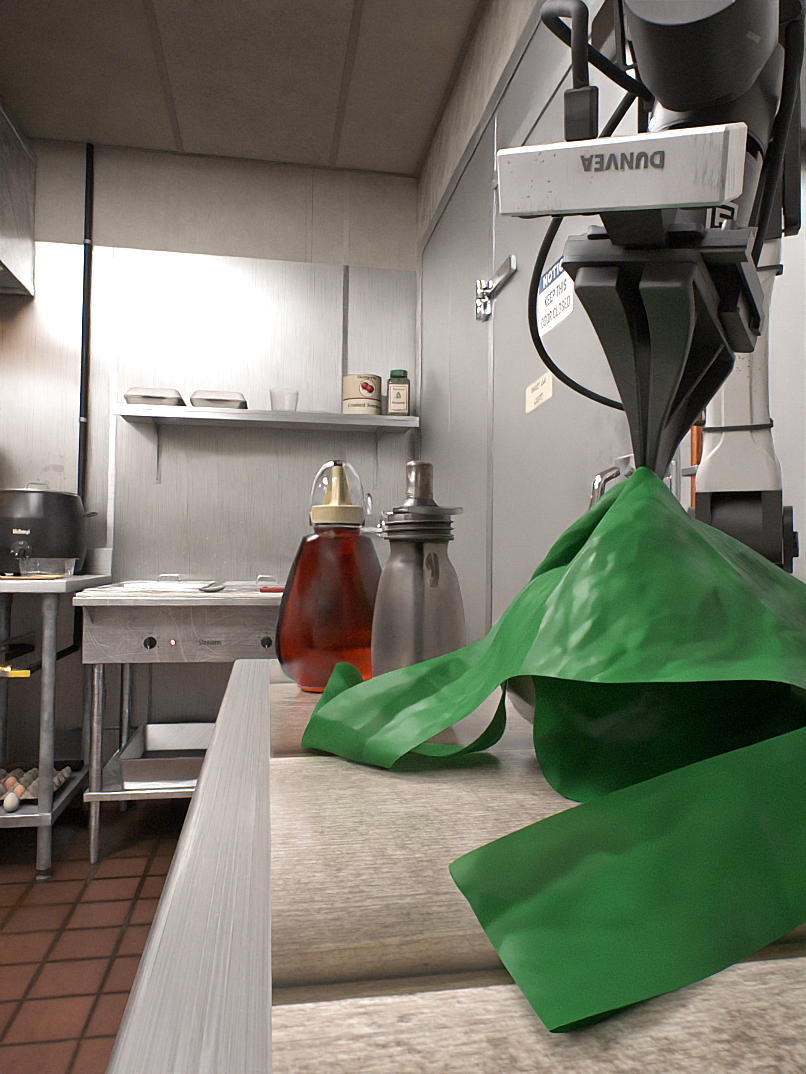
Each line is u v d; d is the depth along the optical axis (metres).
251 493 3.102
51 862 2.419
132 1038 0.162
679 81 0.319
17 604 2.937
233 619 2.475
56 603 2.313
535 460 1.747
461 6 2.245
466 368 2.381
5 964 1.818
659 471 0.394
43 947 1.898
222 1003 0.175
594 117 0.290
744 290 0.369
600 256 0.335
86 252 2.980
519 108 1.907
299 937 0.199
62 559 2.612
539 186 0.302
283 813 0.295
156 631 2.433
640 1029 0.162
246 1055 0.157
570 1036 0.159
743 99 0.345
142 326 3.049
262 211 3.145
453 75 2.561
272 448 3.122
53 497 2.605
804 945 0.198
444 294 2.705
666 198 0.277
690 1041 0.158
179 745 2.949
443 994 0.174
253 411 2.818
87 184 2.988
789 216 0.576
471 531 2.289
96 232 3.030
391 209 3.239
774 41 0.318
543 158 0.297
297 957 0.189
